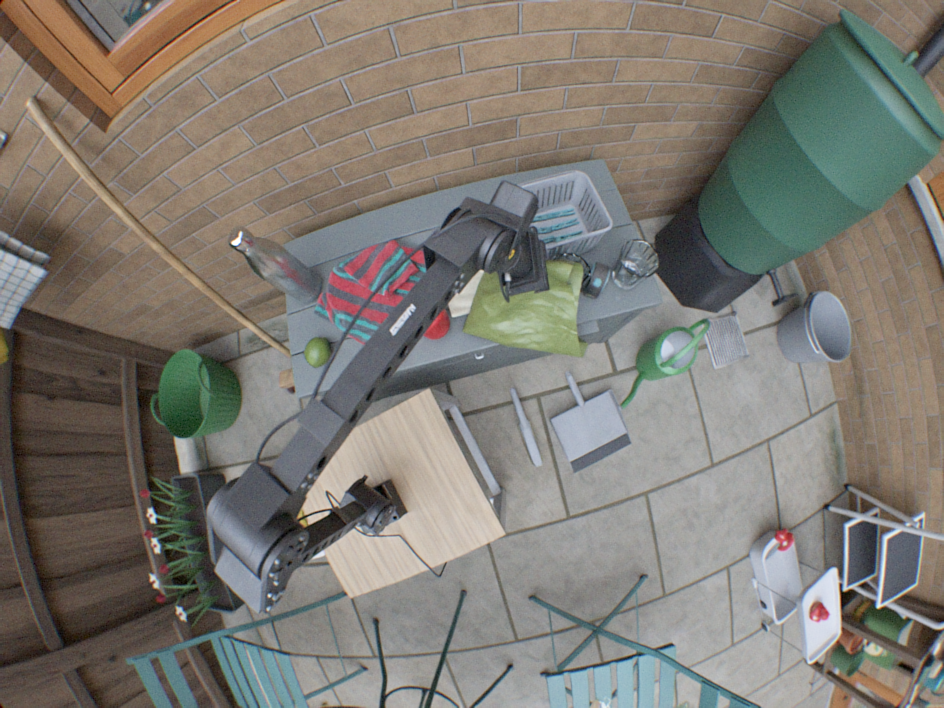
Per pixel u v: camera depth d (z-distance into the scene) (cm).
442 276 37.8
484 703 105.9
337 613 114.6
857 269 96.5
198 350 135.6
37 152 19.5
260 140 54.8
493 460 124.4
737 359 126.9
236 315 81.3
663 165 100.8
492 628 113.0
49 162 23.9
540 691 106.4
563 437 124.6
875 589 79.9
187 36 27.8
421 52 49.0
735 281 104.5
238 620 112.8
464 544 75.5
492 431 126.2
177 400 117.2
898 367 82.3
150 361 112.5
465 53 51.5
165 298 89.7
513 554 118.3
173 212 59.8
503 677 100.8
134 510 85.6
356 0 34.8
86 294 63.5
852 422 111.8
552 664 108.9
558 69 59.0
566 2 42.8
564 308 69.5
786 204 63.5
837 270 108.2
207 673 77.8
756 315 130.3
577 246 74.9
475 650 111.3
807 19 36.7
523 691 106.7
